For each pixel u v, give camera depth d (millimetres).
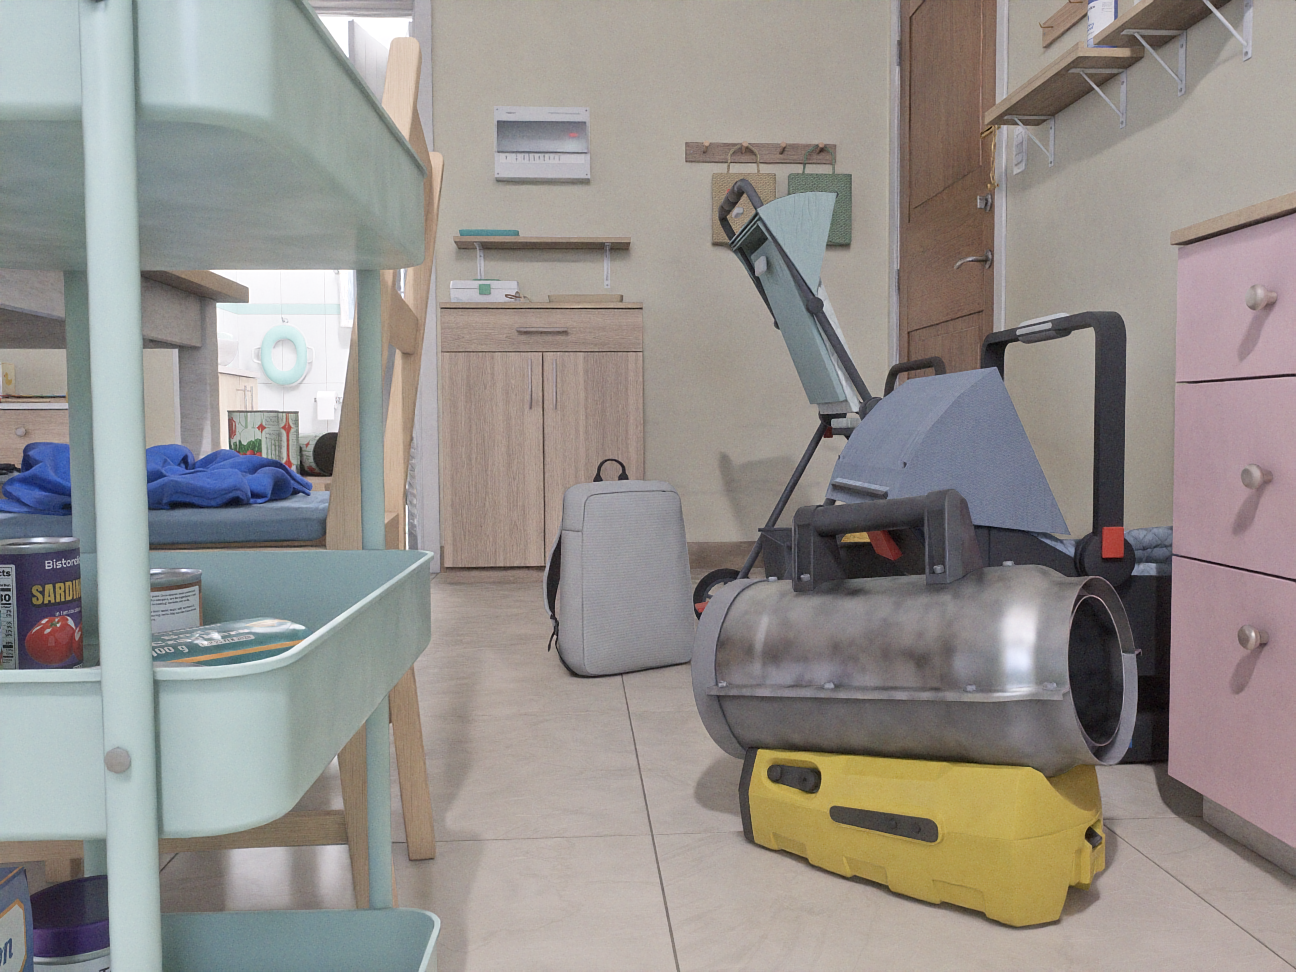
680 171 3903
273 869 1284
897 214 3846
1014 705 1071
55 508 925
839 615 1238
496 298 3687
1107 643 1188
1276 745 1198
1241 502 1257
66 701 415
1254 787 1238
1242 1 1863
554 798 1523
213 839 911
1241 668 1260
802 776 1260
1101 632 1203
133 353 396
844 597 1259
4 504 963
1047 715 1065
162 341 1383
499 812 1469
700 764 1672
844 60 3923
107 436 392
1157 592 1607
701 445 3960
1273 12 1781
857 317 3976
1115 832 1384
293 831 920
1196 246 1342
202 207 571
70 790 417
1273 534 1200
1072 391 2513
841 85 3927
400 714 1294
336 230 640
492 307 3547
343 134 543
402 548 1284
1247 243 1241
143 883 404
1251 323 1235
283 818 919
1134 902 1180
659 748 1757
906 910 1164
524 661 2417
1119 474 1560
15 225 618
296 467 1709
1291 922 1130
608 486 2285
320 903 1191
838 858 1228
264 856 1323
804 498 3997
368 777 830
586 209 3886
